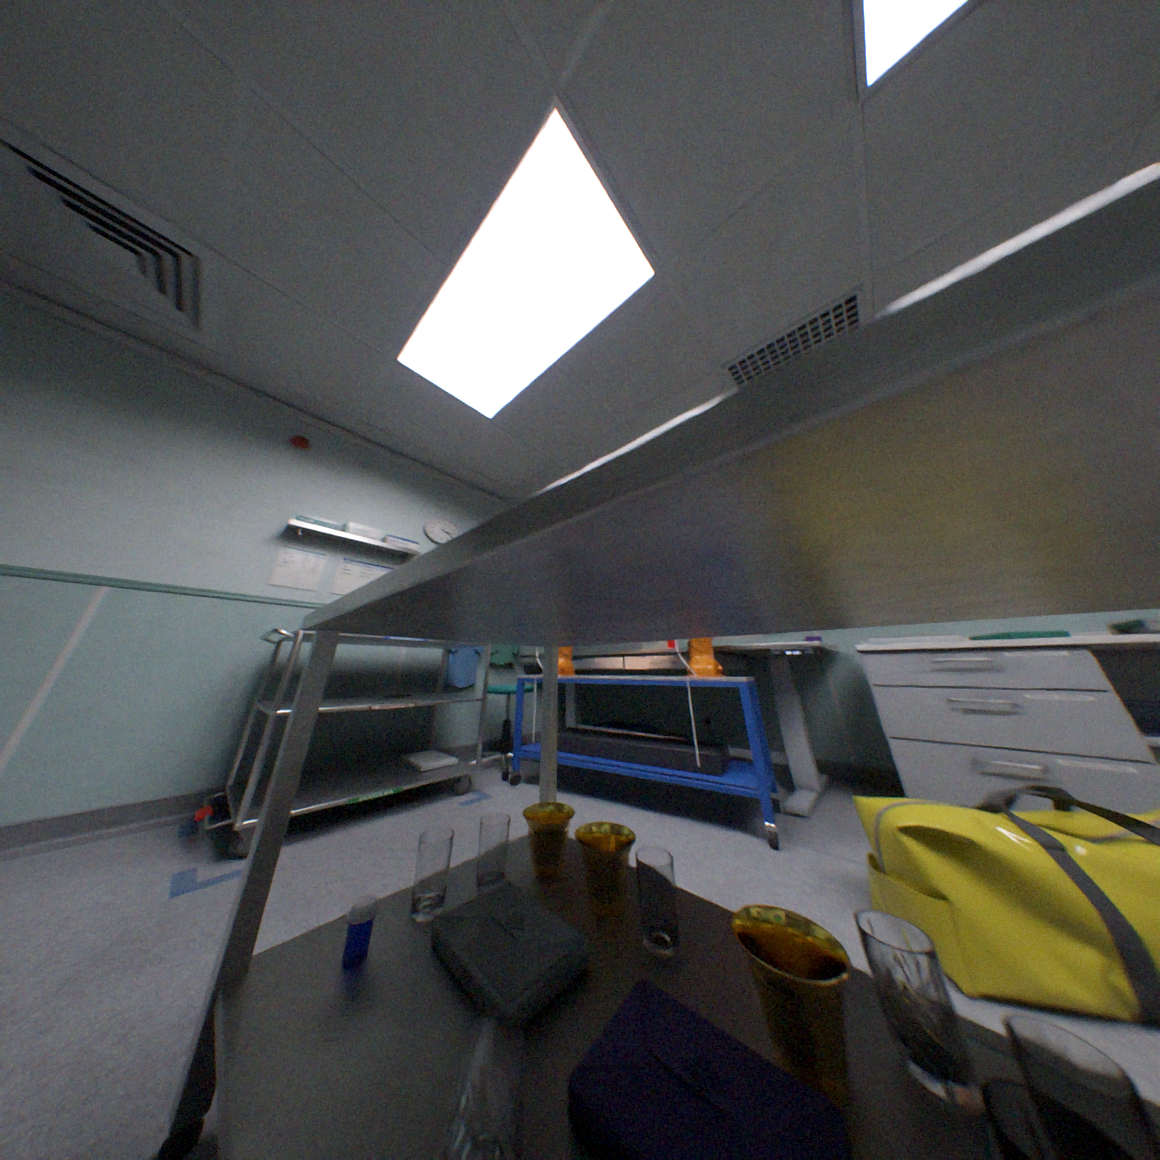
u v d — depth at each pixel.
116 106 0.939
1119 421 0.105
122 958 0.675
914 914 0.678
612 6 0.799
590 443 2.330
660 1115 0.296
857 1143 0.301
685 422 0.141
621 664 2.050
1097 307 0.073
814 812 1.378
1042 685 1.088
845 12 0.806
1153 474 0.133
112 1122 0.430
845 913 0.804
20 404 1.315
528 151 1.012
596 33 0.833
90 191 1.101
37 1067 0.490
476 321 1.507
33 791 1.126
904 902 0.698
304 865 0.998
